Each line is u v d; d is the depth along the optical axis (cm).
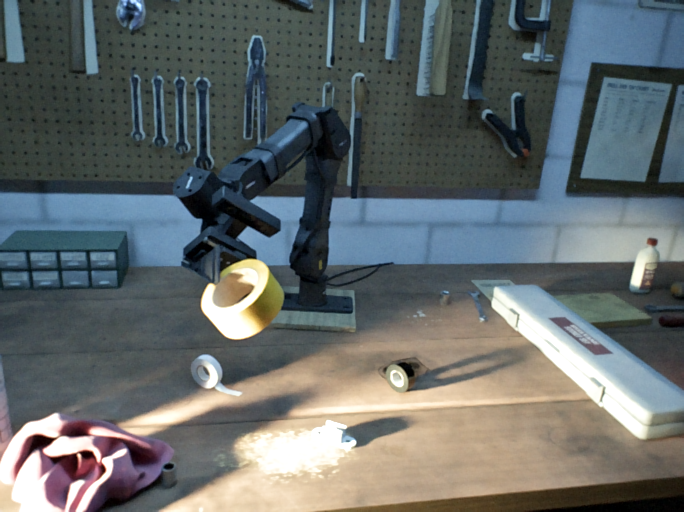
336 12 136.7
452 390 104.4
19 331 114.4
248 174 101.1
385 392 102.4
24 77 129.0
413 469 84.0
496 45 146.7
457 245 167.2
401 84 145.5
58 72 129.9
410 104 147.7
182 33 132.0
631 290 155.2
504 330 128.8
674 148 168.3
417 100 147.7
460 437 91.7
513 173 159.9
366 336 121.9
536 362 116.0
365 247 161.9
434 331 126.1
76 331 115.9
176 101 136.8
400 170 153.3
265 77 137.4
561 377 111.2
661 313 143.3
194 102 137.6
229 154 143.4
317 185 120.2
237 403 96.4
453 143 153.5
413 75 145.3
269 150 104.4
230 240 93.3
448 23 134.8
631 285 155.0
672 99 162.7
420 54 143.8
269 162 103.5
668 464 88.7
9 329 114.9
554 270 167.8
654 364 118.4
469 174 158.1
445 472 83.8
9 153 133.8
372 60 142.1
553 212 169.4
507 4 143.6
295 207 154.0
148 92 134.9
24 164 135.2
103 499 72.1
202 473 80.4
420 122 149.8
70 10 119.8
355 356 113.7
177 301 132.0
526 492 81.3
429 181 156.0
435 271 160.8
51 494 71.0
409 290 146.8
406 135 150.3
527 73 150.7
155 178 142.0
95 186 142.4
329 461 84.3
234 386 101.1
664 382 101.4
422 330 126.2
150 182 144.6
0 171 134.8
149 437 86.9
